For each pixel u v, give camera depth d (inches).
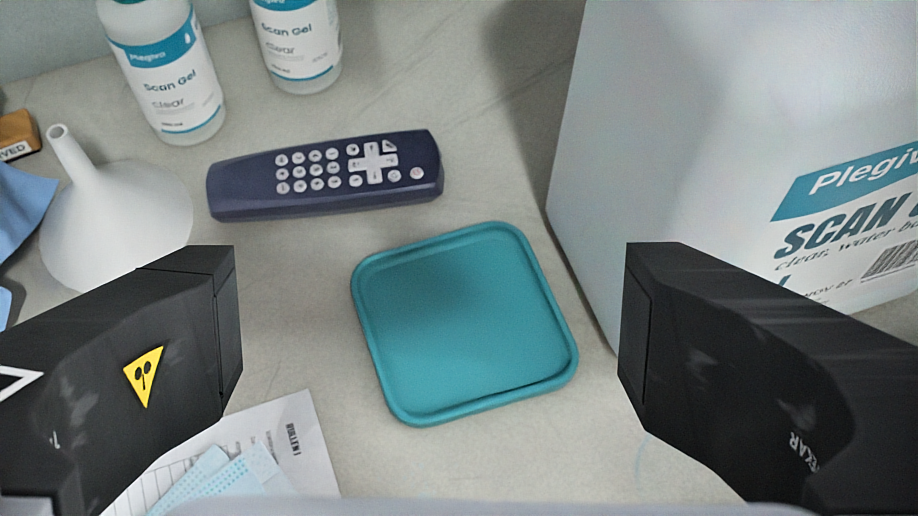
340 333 19.41
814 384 3.91
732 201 12.06
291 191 20.56
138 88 20.79
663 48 12.00
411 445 17.93
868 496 2.88
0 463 3.34
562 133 17.17
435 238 19.83
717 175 11.81
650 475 17.06
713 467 4.82
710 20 11.01
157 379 5.09
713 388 4.74
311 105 22.93
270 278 20.37
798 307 4.51
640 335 5.32
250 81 23.62
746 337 4.42
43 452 3.41
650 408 5.21
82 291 20.78
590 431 17.64
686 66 11.51
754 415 4.40
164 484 18.11
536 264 19.18
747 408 4.46
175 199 21.38
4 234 19.49
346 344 19.26
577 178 16.96
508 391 18.09
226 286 5.75
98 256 20.35
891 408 3.44
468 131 21.86
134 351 4.86
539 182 20.82
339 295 19.91
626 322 5.68
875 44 10.20
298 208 20.55
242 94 23.41
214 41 24.54
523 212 20.45
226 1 24.19
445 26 23.76
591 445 17.50
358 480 17.69
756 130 10.78
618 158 14.68
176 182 21.96
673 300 4.89
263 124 22.79
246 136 22.66
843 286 15.98
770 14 10.51
